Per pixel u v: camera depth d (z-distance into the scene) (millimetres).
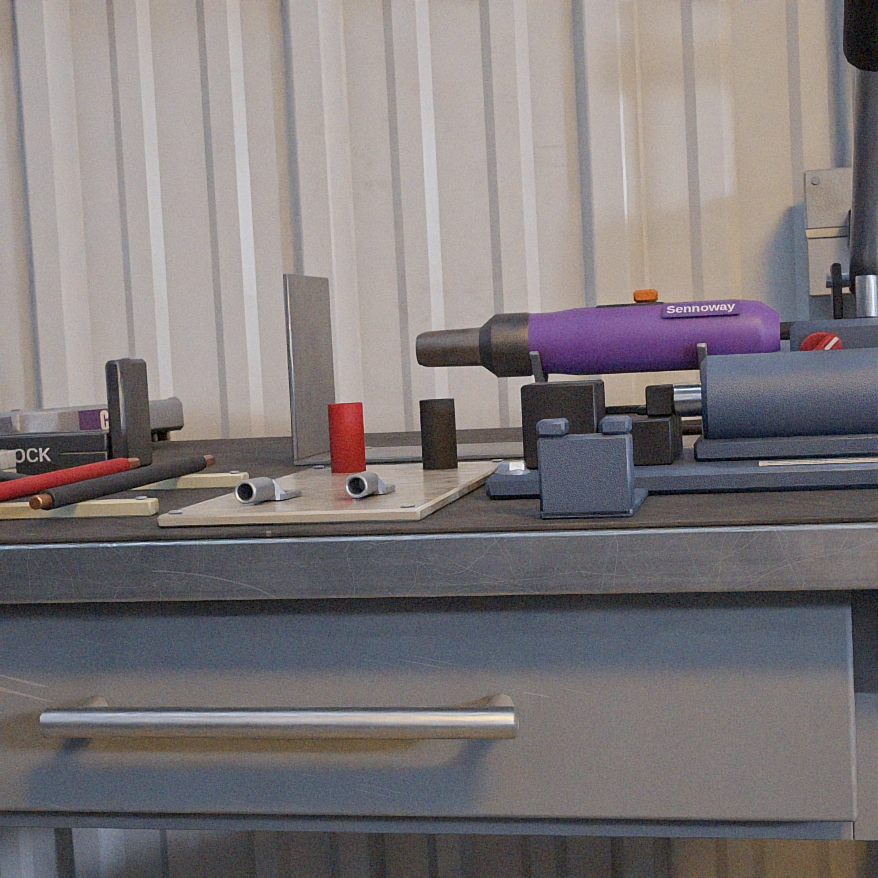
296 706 735
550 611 706
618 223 1370
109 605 751
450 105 1414
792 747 688
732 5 1356
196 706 745
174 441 1449
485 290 1419
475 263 1420
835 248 1276
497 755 716
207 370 1481
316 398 1117
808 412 779
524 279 1404
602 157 1369
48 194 1480
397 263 1434
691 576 657
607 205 1371
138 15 1464
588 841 1436
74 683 758
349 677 728
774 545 649
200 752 746
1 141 1508
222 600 739
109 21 1474
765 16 1351
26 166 1483
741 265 1370
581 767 708
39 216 1483
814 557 646
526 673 710
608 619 701
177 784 750
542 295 1409
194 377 1484
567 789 710
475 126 1411
